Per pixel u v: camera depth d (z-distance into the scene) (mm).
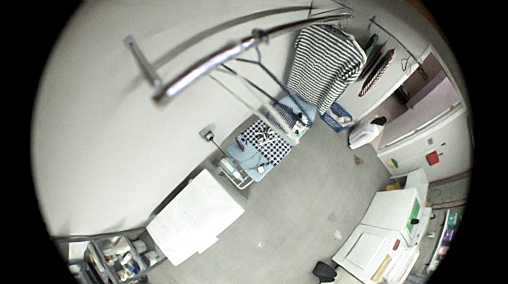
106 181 399
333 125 2009
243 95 936
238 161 1053
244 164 1053
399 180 1604
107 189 421
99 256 275
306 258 1433
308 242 1527
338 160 1922
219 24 383
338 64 644
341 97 1907
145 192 757
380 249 764
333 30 527
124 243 640
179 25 284
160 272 1264
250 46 224
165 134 614
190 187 1021
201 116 757
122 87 281
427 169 875
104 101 245
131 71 274
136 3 119
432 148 711
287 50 866
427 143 790
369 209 1548
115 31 137
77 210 221
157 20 215
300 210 1702
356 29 890
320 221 1627
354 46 511
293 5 490
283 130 1121
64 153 139
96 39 101
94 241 323
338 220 1606
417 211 689
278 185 1831
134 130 433
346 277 918
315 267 1332
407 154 1242
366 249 953
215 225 921
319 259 1405
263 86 1050
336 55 598
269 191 1806
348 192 1743
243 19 428
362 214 1592
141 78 324
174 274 1290
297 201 1747
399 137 1379
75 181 209
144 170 631
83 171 250
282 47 794
